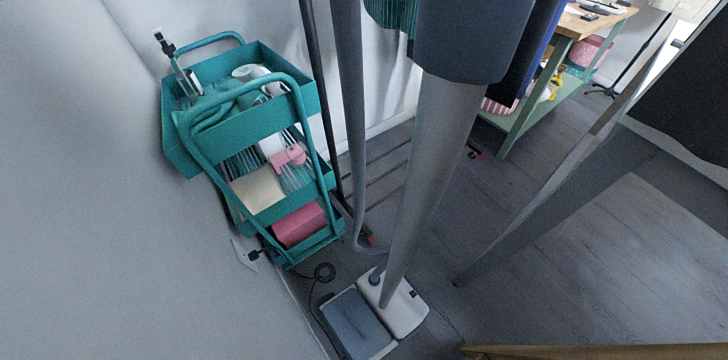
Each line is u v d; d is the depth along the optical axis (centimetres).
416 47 7.4
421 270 92.5
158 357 14.9
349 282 91.4
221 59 61.3
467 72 6.6
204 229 40.8
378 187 118.9
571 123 145.8
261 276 60.6
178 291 22.7
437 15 5.8
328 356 68.9
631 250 87.0
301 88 43.1
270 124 44.4
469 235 100.2
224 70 64.1
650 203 101.2
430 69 7.2
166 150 35.6
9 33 13.7
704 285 72.2
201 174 58.4
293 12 67.8
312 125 108.4
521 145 133.0
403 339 69.3
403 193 15.3
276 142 78.3
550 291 81.6
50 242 11.5
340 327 61.1
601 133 138.6
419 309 66.7
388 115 137.2
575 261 87.6
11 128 11.6
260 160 81.9
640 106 18.1
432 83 8.1
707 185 16.8
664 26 124.6
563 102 162.6
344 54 17.8
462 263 92.8
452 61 6.5
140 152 30.2
